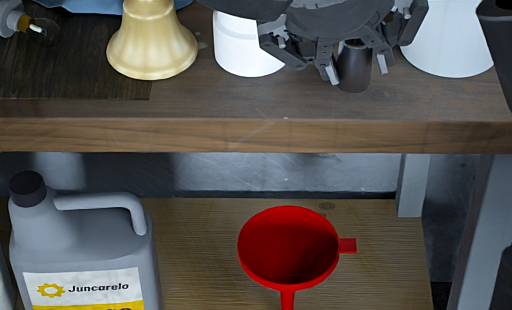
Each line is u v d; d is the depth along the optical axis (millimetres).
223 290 1437
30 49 861
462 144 808
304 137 806
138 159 1539
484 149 812
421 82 825
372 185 1571
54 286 1269
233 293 1433
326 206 1554
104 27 882
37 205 1204
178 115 799
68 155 1535
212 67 842
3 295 1374
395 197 1591
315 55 757
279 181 1569
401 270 1459
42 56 853
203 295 1431
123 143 815
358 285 1440
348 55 790
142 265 1257
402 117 794
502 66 175
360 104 806
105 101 812
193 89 822
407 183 1479
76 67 842
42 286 1268
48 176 1571
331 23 662
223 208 1553
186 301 1423
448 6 771
